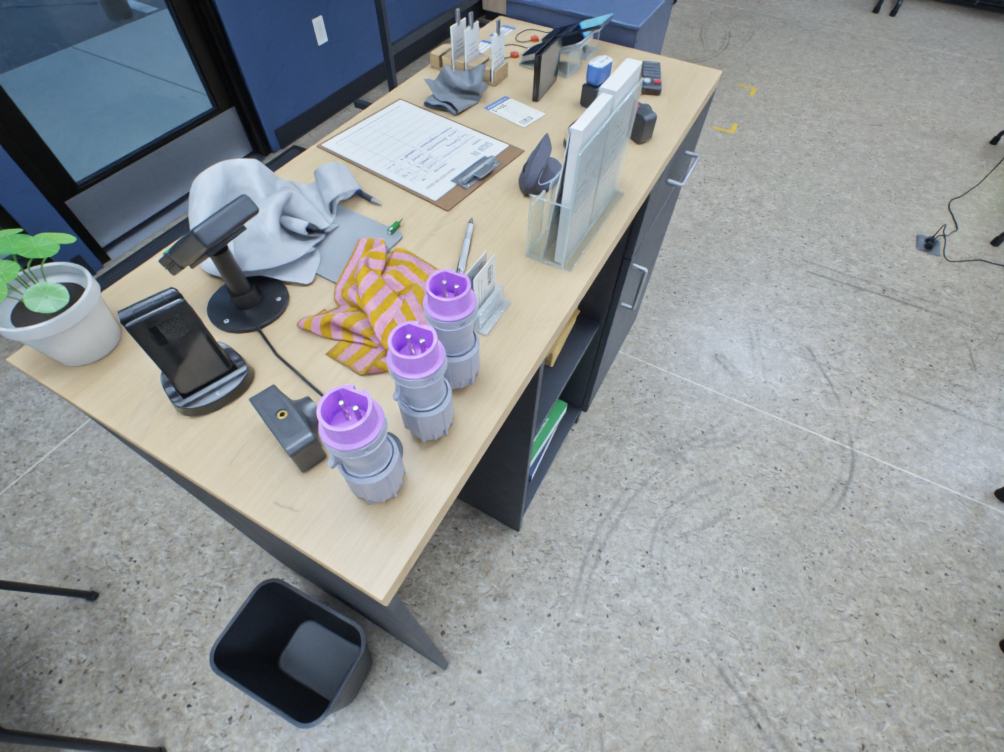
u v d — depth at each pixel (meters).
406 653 1.287
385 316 0.664
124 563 1.398
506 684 1.253
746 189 2.500
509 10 1.304
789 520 1.517
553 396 1.141
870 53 3.463
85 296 0.585
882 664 1.300
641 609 1.362
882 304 2.058
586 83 1.015
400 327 0.474
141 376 0.629
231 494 0.543
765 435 1.686
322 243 0.776
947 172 2.633
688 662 1.291
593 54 1.195
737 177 2.558
